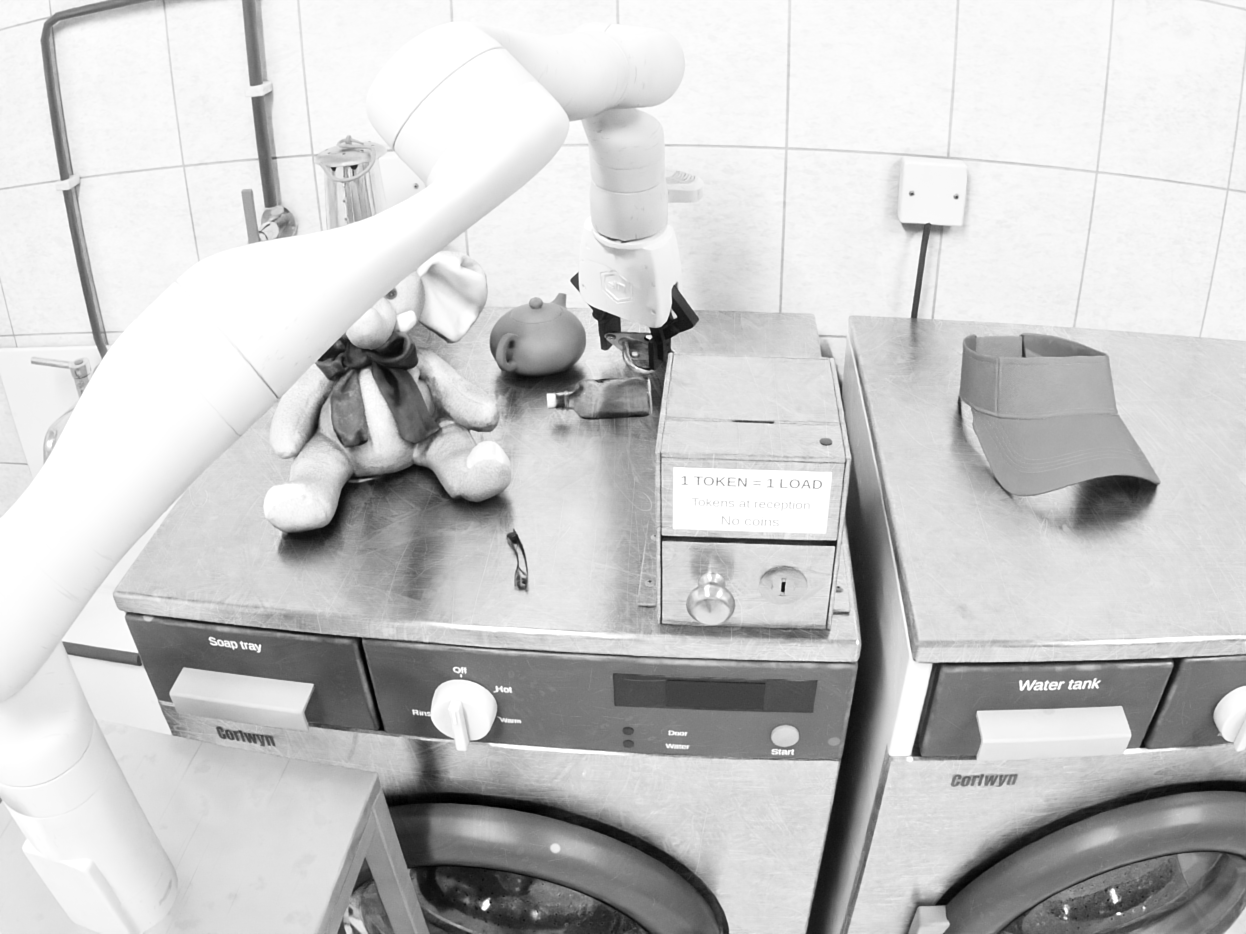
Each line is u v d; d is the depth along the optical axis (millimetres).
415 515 887
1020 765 808
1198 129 1120
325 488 859
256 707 789
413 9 1138
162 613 791
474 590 799
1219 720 747
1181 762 801
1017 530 854
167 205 1291
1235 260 1205
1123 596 771
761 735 799
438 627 766
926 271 1266
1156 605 758
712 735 802
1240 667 733
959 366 1121
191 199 1285
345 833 712
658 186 938
